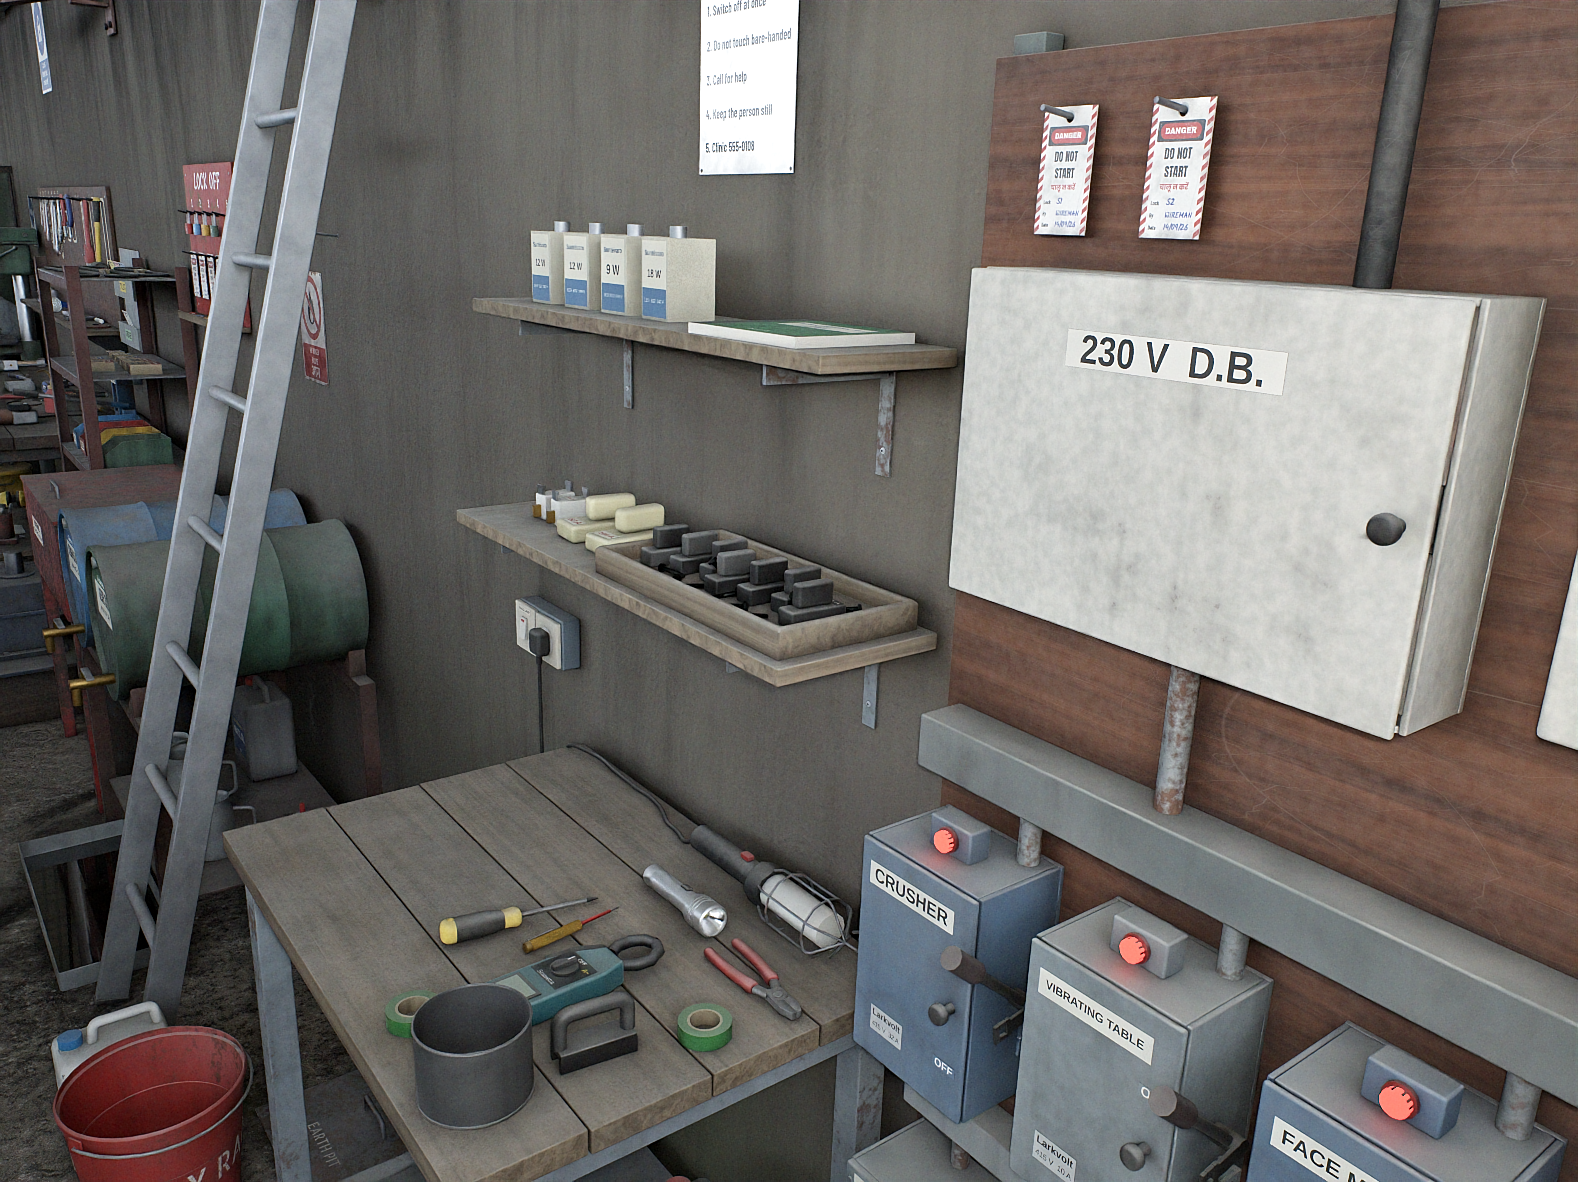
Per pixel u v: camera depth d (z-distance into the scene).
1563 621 0.757
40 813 3.598
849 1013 1.442
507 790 1.968
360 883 1.678
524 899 1.656
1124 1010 1.042
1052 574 1.064
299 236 2.227
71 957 2.911
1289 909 0.977
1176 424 0.941
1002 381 1.077
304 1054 2.613
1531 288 0.824
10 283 7.547
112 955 2.716
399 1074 1.309
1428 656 0.843
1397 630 0.826
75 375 4.066
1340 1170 0.897
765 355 1.258
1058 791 1.158
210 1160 2.092
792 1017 1.414
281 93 2.492
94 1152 1.994
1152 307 0.942
